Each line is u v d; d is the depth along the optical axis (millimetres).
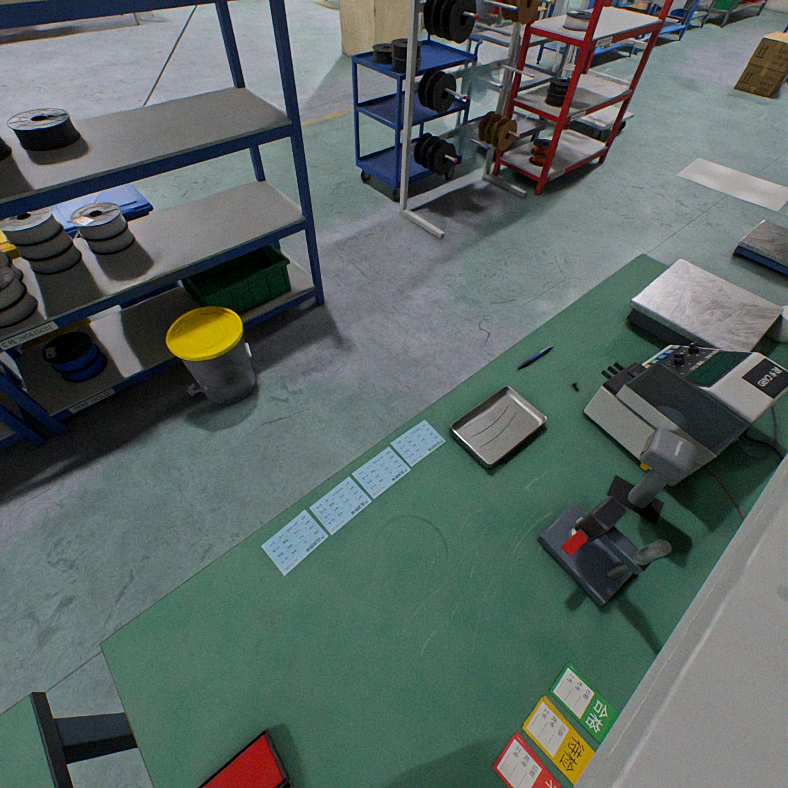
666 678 212
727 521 824
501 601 724
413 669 660
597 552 756
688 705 197
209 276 2312
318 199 3179
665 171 3640
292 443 1872
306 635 684
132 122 1593
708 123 4349
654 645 690
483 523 808
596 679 659
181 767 582
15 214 1274
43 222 1552
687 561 775
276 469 1792
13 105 4110
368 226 2971
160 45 5455
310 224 2026
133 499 1692
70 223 1846
